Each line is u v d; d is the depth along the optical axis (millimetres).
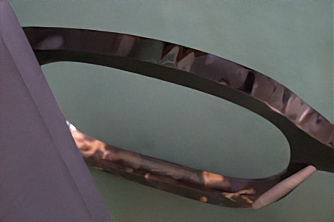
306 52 215
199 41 221
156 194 204
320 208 197
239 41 219
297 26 219
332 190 198
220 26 222
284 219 197
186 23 223
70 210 54
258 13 222
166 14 225
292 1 222
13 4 233
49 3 232
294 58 215
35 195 51
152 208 202
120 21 226
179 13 225
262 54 216
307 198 198
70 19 229
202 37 221
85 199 58
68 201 54
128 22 226
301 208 197
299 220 196
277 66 214
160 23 224
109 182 207
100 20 227
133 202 204
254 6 223
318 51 215
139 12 227
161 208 202
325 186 199
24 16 231
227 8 224
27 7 232
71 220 55
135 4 228
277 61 215
